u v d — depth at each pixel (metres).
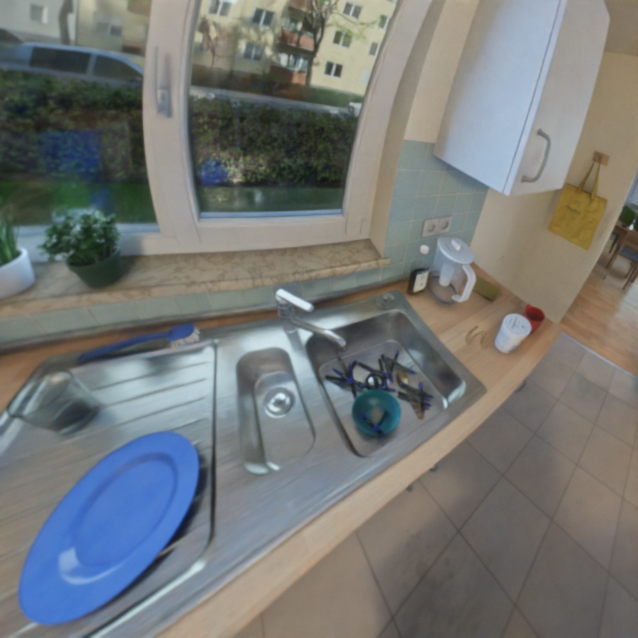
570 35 0.523
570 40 0.531
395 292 0.746
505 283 1.740
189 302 0.247
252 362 0.283
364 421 0.342
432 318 0.686
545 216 1.808
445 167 0.824
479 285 0.930
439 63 0.655
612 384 1.118
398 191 0.705
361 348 0.586
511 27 0.568
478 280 0.963
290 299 0.389
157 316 0.177
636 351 1.460
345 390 0.417
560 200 1.644
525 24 0.538
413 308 0.704
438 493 0.386
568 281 1.617
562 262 1.671
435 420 0.335
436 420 0.335
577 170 1.658
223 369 0.207
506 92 0.570
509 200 1.260
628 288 2.589
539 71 0.509
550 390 1.083
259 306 0.404
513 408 0.926
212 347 0.230
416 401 0.457
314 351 0.439
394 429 0.356
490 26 0.619
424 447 0.261
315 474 0.135
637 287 2.639
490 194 1.099
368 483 0.156
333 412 0.313
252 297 0.394
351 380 0.428
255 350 0.297
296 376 0.303
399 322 0.675
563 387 1.110
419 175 0.749
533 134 0.539
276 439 0.183
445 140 0.715
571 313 1.974
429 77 0.649
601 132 1.547
